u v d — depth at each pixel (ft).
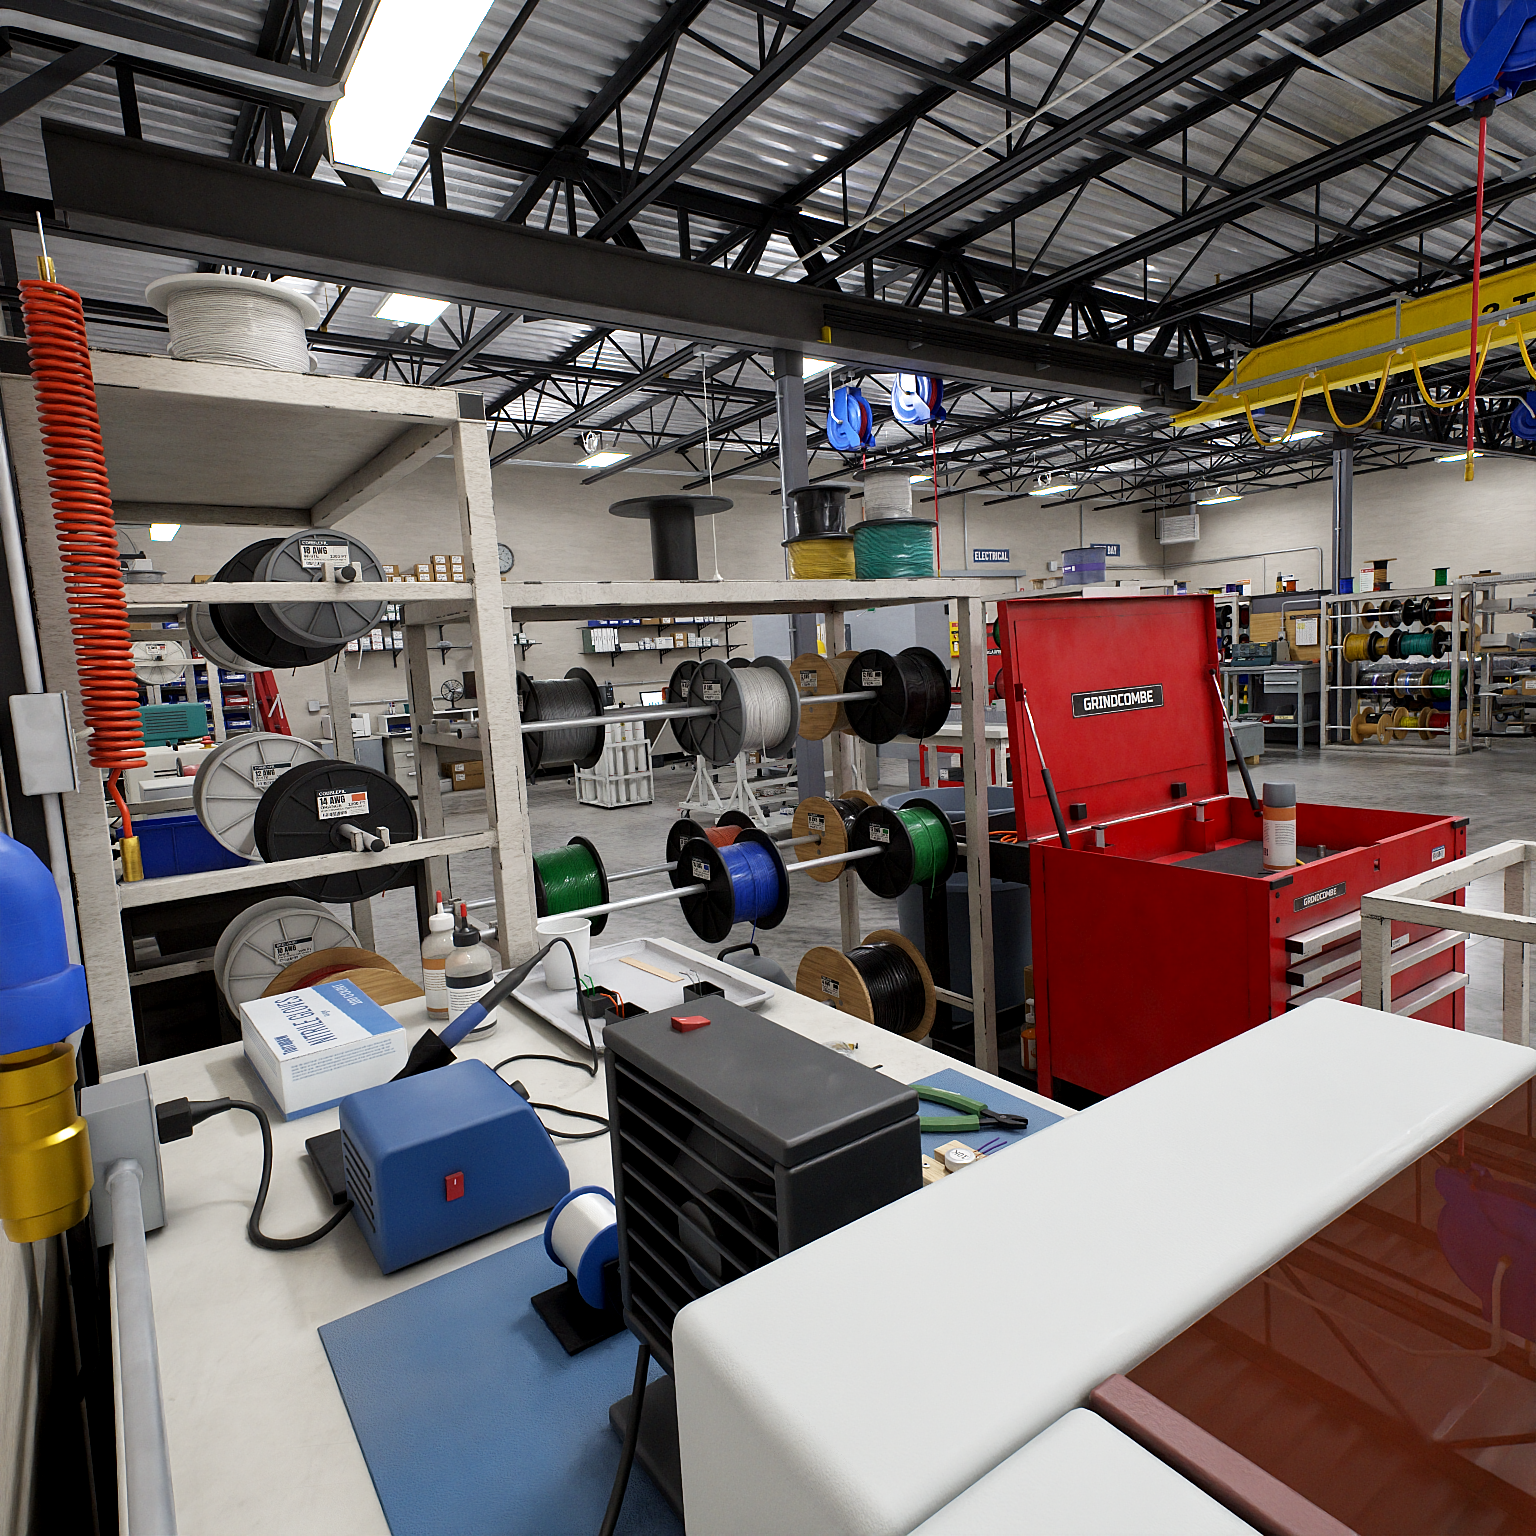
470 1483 1.808
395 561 36.605
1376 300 29.931
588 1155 2.965
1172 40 15.922
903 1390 0.861
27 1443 2.234
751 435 41.804
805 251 20.873
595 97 16.365
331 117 4.010
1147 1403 0.834
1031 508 56.452
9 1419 2.010
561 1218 2.280
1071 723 7.516
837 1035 3.762
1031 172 19.920
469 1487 1.799
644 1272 1.854
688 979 4.484
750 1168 1.718
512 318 21.012
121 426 4.919
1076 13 15.134
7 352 3.666
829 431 27.027
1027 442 37.104
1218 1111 1.319
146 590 3.960
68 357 3.492
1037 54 16.123
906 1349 0.909
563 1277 2.378
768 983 4.402
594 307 17.364
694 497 6.474
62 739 3.403
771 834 24.207
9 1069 1.017
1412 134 19.508
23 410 3.700
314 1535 1.736
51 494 3.529
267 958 6.686
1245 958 5.846
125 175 13.640
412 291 16.565
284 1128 3.284
